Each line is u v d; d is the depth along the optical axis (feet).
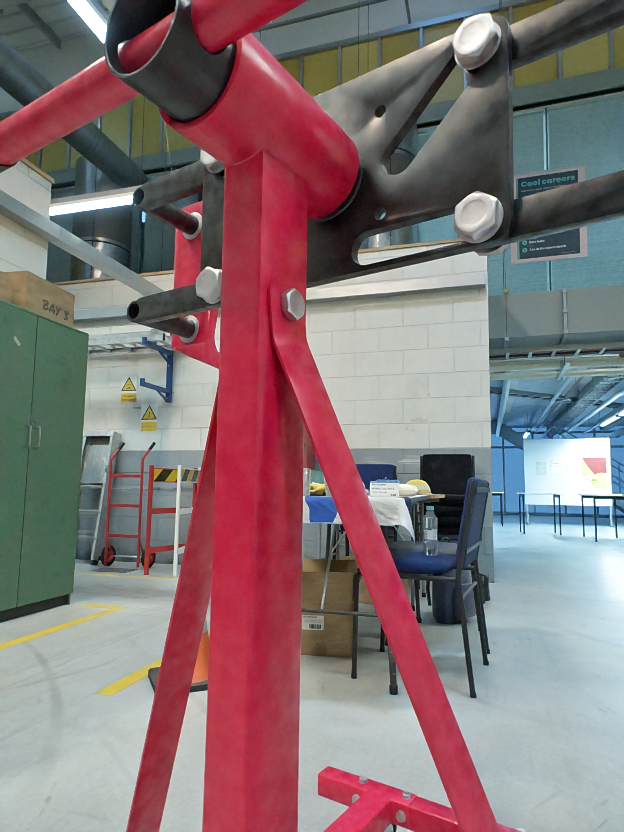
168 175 2.564
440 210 1.757
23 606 11.003
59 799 4.645
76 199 16.677
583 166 23.881
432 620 10.967
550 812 4.544
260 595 1.468
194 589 1.868
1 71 22.013
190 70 1.341
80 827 4.273
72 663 8.116
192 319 2.878
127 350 19.486
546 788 4.900
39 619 10.748
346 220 1.948
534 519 50.339
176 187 2.525
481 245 1.685
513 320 20.753
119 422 19.561
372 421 16.991
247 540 1.468
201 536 1.812
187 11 1.277
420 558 7.846
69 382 12.116
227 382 1.563
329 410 1.621
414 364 16.818
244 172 1.606
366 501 1.575
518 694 7.097
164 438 18.981
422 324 16.885
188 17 1.281
